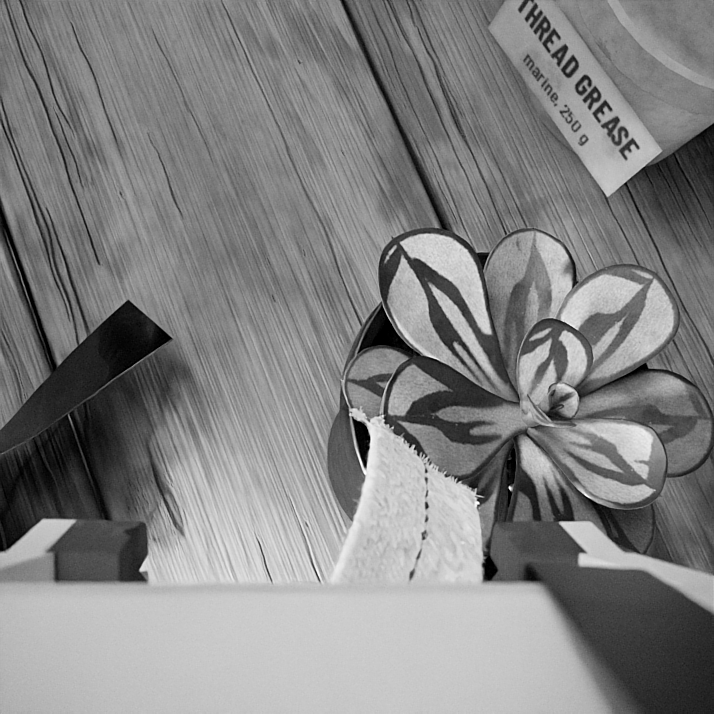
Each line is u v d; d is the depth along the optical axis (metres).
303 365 0.285
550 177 0.338
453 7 0.349
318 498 0.273
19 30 0.290
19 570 0.102
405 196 0.316
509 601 0.071
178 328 0.276
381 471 0.133
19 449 0.251
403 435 0.180
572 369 0.202
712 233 0.355
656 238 0.345
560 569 0.077
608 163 0.322
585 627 0.052
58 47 0.292
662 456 0.196
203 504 0.262
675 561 0.304
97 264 0.274
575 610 0.057
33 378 0.258
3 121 0.279
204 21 0.312
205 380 0.274
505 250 0.215
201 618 0.067
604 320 0.214
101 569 0.108
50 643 0.062
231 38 0.314
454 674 0.059
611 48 0.289
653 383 0.217
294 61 0.319
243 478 0.268
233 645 0.062
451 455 0.185
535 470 0.203
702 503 0.315
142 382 0.267
